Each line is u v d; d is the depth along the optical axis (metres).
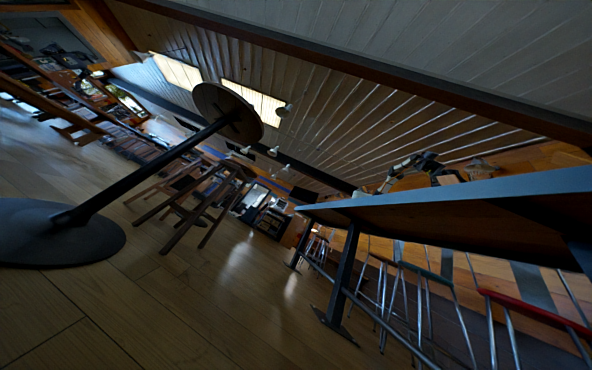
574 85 1.343
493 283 1.435
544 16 1.148
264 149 5.364
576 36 1.155
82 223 0.570
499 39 1.326
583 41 1.154
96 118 2.727
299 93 2.838
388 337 1.428
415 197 0.744
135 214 1.022
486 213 0.636
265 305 0.807
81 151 1.985
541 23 1.177
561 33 1.173
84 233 0.556
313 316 0.992
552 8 1.110
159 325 0.417
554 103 1.484
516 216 0.575
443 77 1.691
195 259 0.875
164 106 6.128
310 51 1.755
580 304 1.063
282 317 0.784
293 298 1.100
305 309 1.030
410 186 3.044
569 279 1.149
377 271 2.498
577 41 1.170
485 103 1.416
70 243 0.492
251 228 4.263
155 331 0.397
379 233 1.489
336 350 0.761
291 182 7.679
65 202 0.727
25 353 0.256
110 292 0.432
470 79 1.615
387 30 1.603
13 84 1.557
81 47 4.271
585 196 0.409
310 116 3.210
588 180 0.362
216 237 1.535
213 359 0.408
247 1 1.985
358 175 4.270
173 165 4.729
